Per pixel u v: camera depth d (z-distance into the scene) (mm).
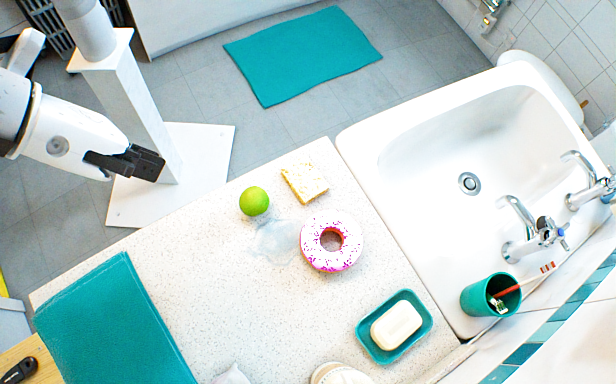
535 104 898
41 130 241
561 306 520
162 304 538
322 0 1897
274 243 609
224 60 1646
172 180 1379
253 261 592
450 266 667
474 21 1963
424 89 1852
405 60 1885
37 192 1268
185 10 1404
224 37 1685
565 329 439
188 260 568
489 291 649
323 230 605
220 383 481
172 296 546
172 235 572
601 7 1306
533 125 932
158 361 493
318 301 598
